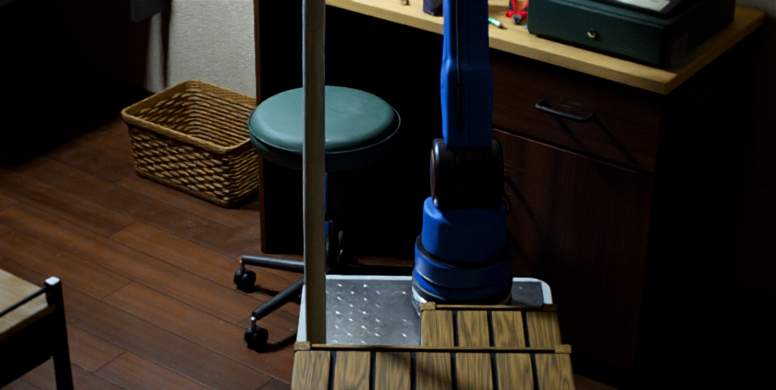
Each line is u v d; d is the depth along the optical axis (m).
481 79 2.924
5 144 4.479
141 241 3.958
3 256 3.876
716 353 3.505
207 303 3.685
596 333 3.333
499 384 2.588
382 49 4.034
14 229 4.007
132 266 3.840
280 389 3.361
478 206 2.986
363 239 3.896
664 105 3.021
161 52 4.600
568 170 3.211
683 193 3.248
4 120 4.634
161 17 4.542
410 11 3.306
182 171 4.315
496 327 2.863
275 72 3.719
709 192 3.388
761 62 3.411
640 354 3.310
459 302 3.018
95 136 4.534
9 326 2.103
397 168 4.205
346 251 3.848
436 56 3.934
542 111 3.144
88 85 4.860
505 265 3.035
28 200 4.157
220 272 3.820
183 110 4.433
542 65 3.147
